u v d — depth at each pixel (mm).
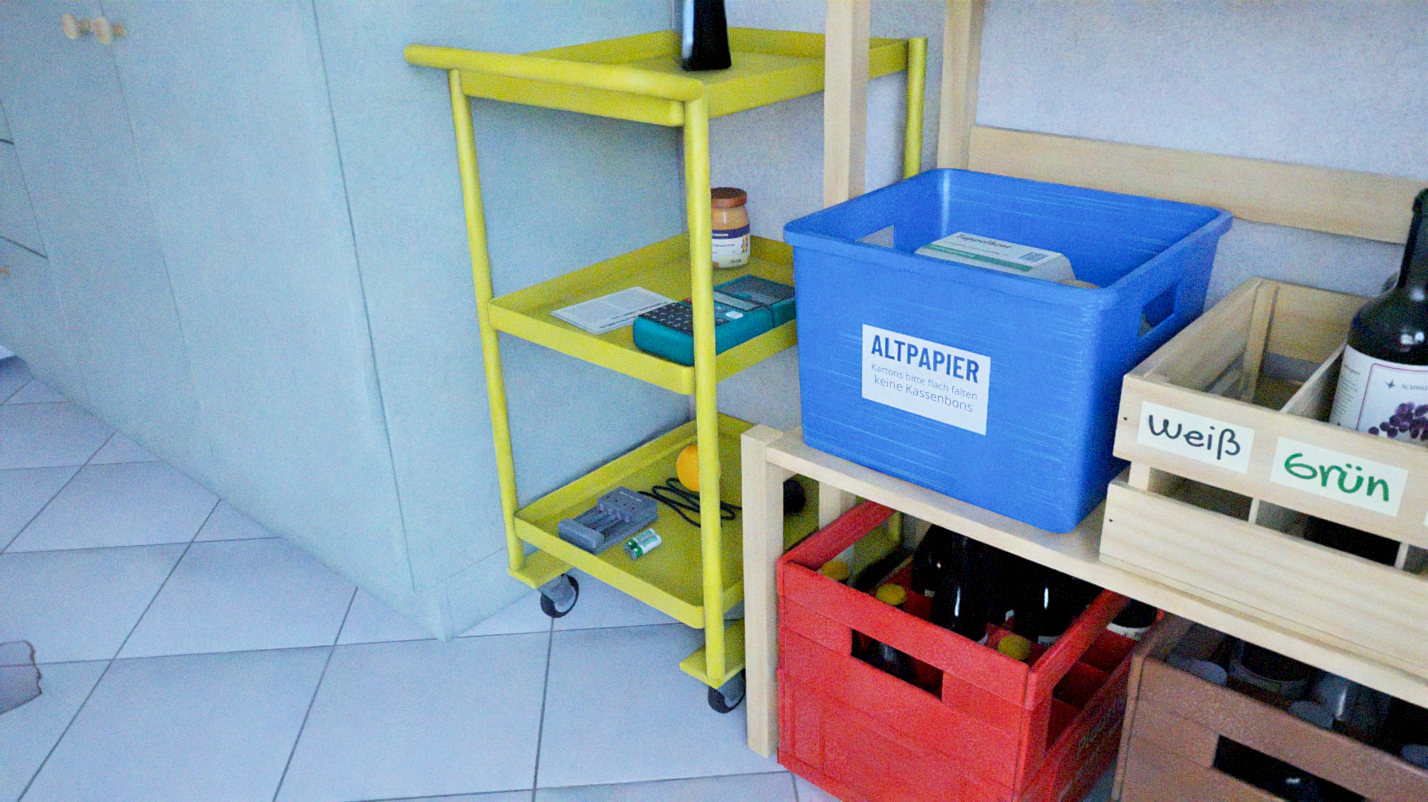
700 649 1356
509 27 1349
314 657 1520
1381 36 1018
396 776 1311
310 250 1304
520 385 1515
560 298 1440
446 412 1431
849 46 1075
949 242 1164
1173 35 1137
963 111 1270
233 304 1497
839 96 1102
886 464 1069
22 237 1997
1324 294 1018
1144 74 1169
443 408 1425
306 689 1460
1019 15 1236
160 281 1639
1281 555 825
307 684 1469
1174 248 950
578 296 1450
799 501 1502
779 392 1680
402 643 1543
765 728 1300
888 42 1325
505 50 1353
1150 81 1167
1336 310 1015
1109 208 1120
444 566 1497
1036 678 1007
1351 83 1047
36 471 2040
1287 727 888
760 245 1568
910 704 1125
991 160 1285
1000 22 1254
